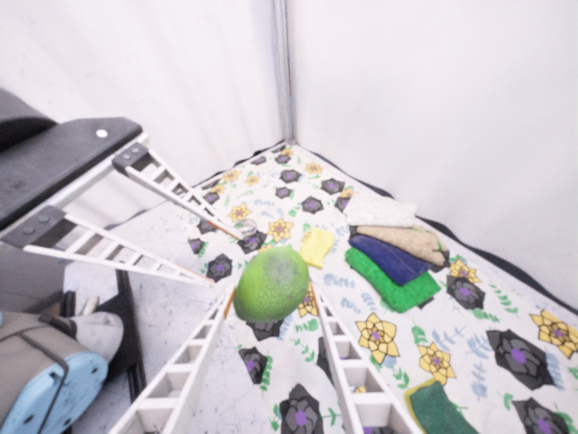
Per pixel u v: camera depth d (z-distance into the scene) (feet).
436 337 1.165
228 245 1.742
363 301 1.332
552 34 0.760
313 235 1.614
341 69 1.611
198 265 1.645
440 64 1.121
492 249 1.429
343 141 2.004
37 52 1.158
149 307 1.465
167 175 0.543
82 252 0.396
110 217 1.975
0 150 0.358
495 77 0.934
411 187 1.625
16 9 1.034
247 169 2.440
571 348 1.073
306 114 2.199
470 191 1.343
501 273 1.357
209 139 2.104
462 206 1.447
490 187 1.245
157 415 0.268
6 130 0.349
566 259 1.141
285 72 2.037
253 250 1.682
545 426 0.911
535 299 1.238
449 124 1.198
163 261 0.443
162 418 0.270
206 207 0.541
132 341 1.253
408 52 1.178
